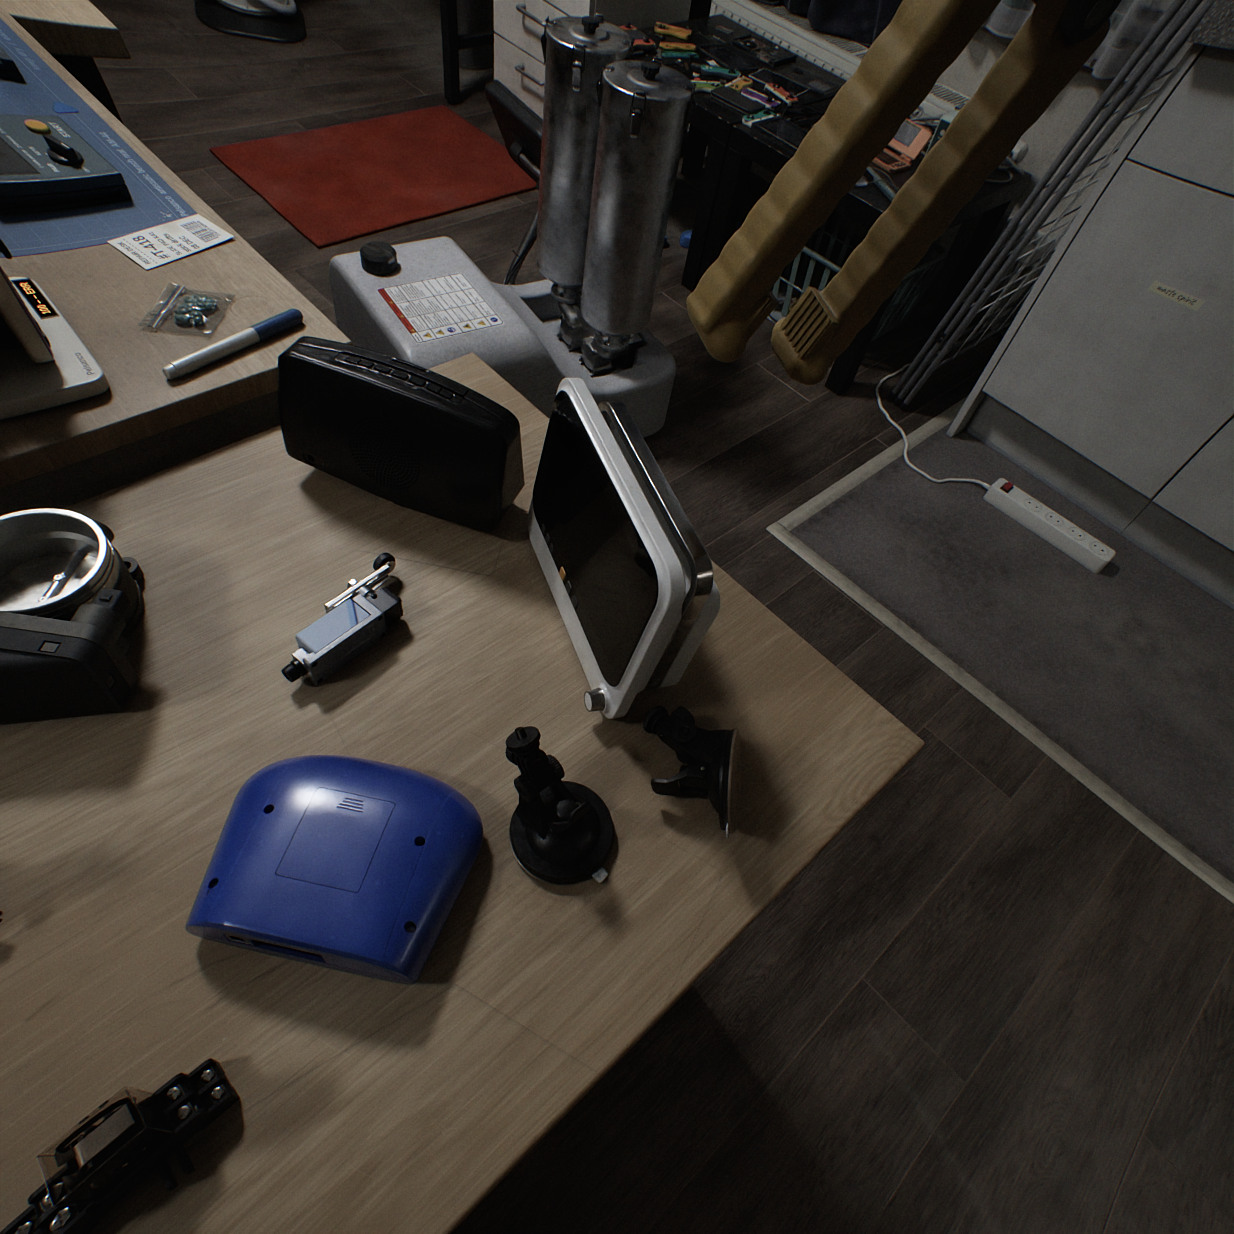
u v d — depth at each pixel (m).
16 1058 0.416
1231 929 1.359
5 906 0.454
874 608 1.678
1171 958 1.312
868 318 0.469
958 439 2.073
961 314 1.872
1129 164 1.531
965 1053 1.179
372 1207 0.396
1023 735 1.538
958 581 1.763
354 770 0.496
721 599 0.662
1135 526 1.901
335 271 1.555
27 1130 0.402
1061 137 2.074
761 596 1.659
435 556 0.647
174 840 0.487
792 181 0.386
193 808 0.500
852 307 0.458
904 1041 1.177
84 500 0.632
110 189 0.799
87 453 0.631
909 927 1.281
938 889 1.326
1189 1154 1.154
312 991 0.448
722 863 0.525
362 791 0.483
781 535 1.771
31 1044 0.419
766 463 1.915
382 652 0.586
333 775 0.490
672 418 1.968
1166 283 1.572
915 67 0.343
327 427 0.626
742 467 1.895
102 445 0.635
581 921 0.491
